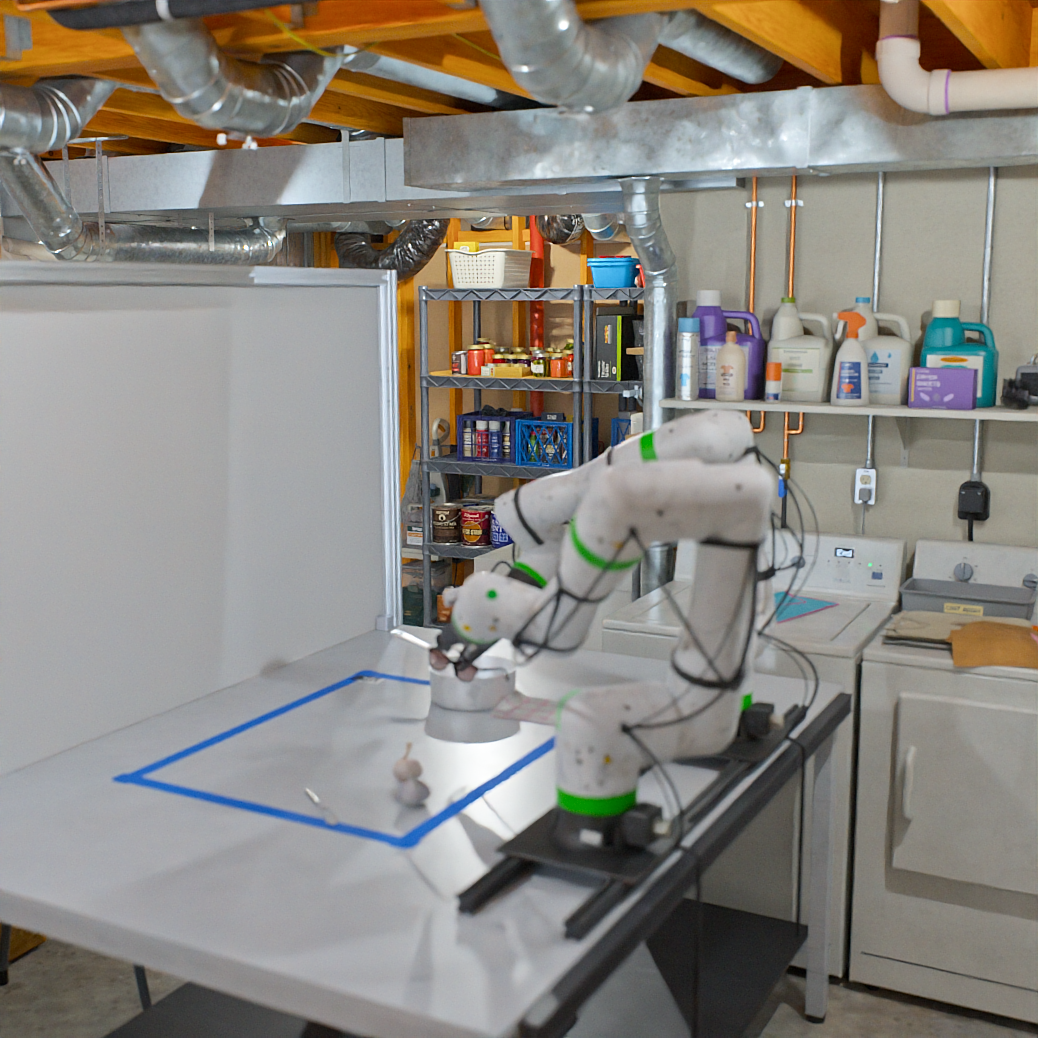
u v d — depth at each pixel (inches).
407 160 159.57
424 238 272.22
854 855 131.31
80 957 141.14
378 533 143.86
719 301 154.49
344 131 176.55
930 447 151.21
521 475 256.37
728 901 138.45
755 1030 126.82
